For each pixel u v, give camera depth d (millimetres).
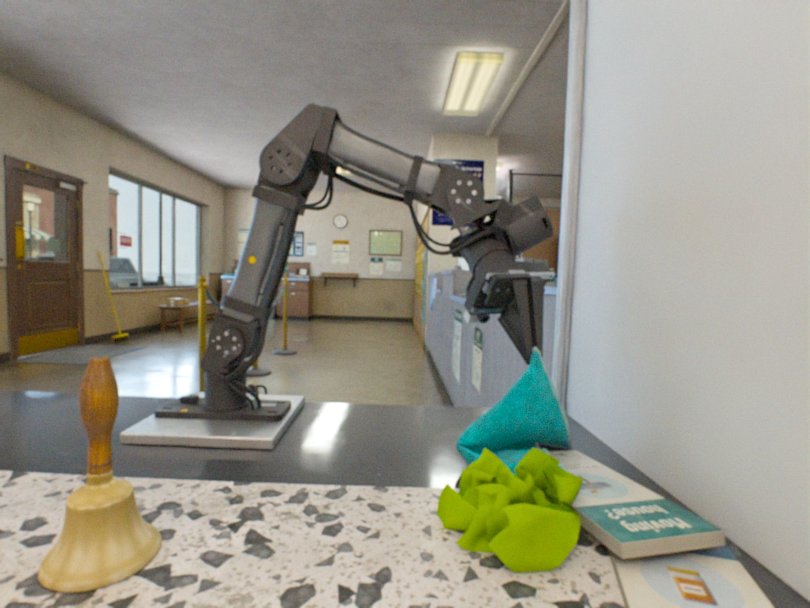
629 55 555
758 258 349
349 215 9809
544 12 3040
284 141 560
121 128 5813
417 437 598
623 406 550
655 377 485
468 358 2513
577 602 289
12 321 4371
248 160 7352
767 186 341
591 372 643
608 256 602
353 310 9965
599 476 450
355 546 346
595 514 363
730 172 381
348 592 294
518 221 569
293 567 318
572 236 713
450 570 320
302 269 9868
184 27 3360
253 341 607
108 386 306
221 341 588
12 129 4287
